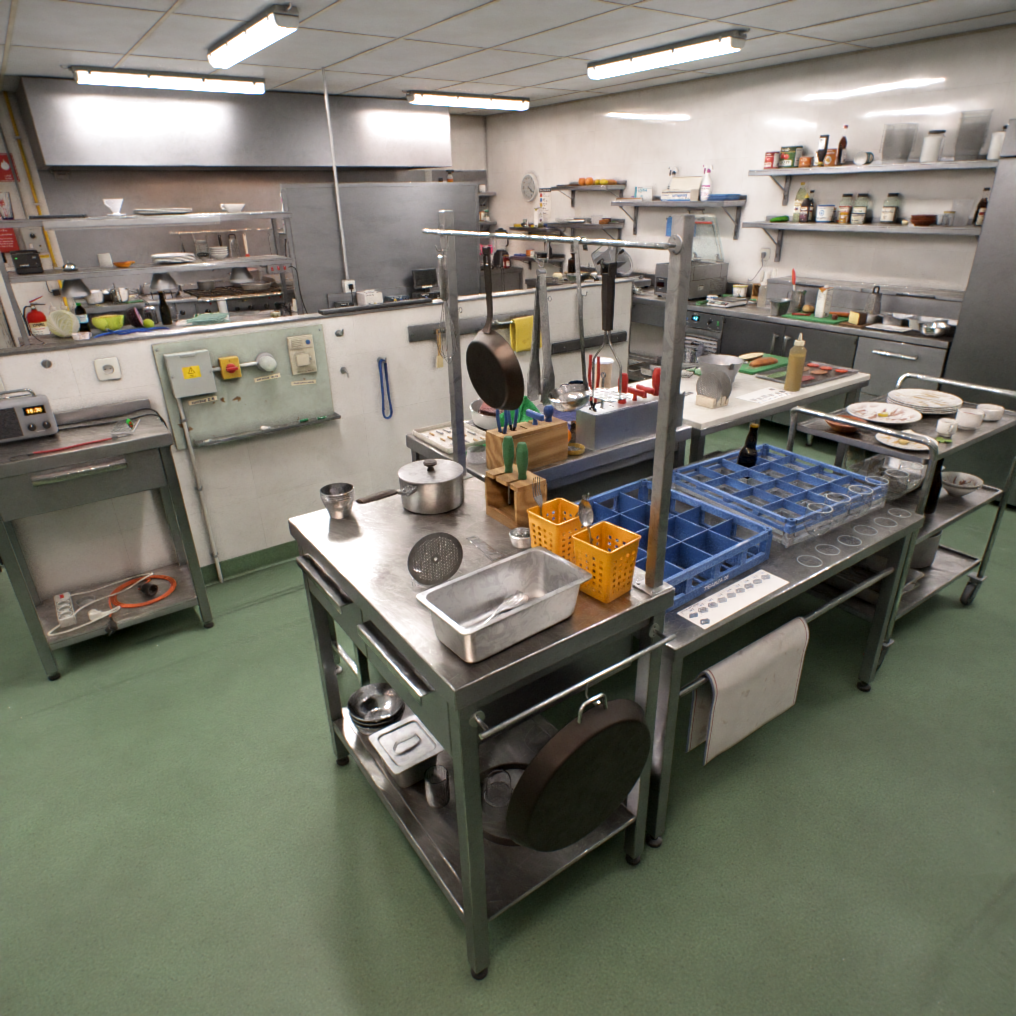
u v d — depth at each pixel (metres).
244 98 5.617
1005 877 1.841
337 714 2.156
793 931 1.718
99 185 6.048
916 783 2.135
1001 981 1.601
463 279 5.960
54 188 5.874
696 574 1.773
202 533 3.219
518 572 1.468
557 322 4.027
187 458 3.064
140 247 6.383
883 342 4.228
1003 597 3.083
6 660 2.798
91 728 2.427
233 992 1.611
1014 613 2.967
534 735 2.080
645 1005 1.569
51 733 2.408
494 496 1.872
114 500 2.946
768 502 2.351
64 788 2.181
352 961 1.671
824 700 2.488
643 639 1.581
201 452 3.091
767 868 1.878
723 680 1.824
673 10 3.429
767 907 1.777
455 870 1.670
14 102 5.545
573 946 1.694
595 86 5.869
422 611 1.453
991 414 2.644
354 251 5.322
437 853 1.714
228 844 1.981
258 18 3.352
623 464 2.425
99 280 6.284
